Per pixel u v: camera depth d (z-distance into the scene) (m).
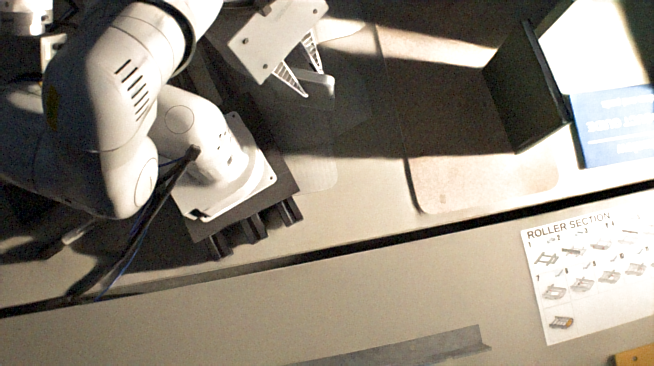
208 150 0.671
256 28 0.631
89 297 1.018
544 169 0.967
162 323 0.832
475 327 0.830
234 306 0.837
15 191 0.939
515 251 0.850
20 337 0.827
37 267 0.941
